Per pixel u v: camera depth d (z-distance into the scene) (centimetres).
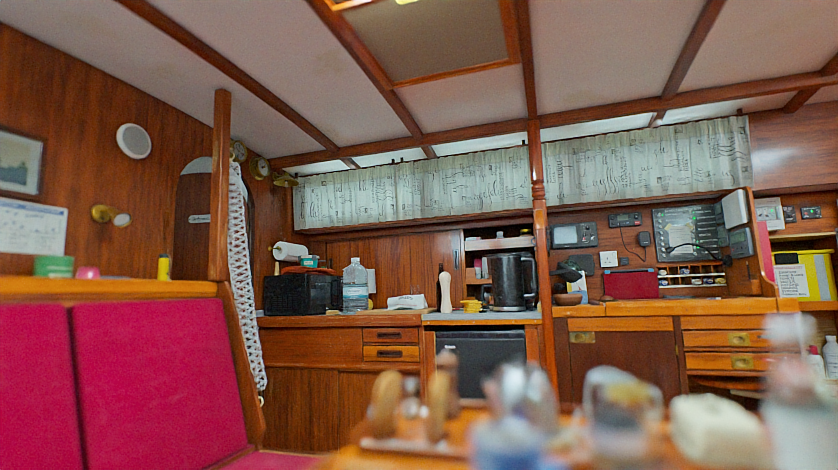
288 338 230.2
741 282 192.6
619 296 228.9
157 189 186.0
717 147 203.6
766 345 160.2
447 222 268.8
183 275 246.1
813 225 213.0
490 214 243.1
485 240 261.2
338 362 218.8
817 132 197.6
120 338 123.2
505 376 73.4
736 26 149.0
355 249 292.0
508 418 69.3
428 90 187.7
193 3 130.9
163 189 189.0
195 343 147.0
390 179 256.4
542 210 197.3
